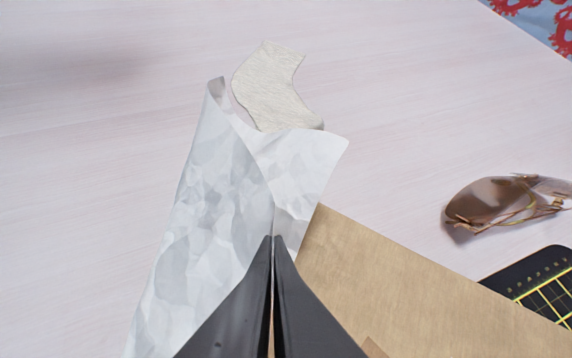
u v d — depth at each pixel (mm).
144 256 186
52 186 208
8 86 264
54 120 245
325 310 52
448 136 285
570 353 173
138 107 265
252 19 384
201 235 155
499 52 401
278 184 165
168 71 300
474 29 436
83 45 312
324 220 213
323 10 421
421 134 283
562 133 307
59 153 226
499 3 473
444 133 288
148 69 299
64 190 208
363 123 284
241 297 55
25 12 338
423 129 288
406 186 242
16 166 215
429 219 225
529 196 250
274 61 327
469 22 449
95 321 162
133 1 379
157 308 140
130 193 212
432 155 267
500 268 207
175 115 264
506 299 189
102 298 169
